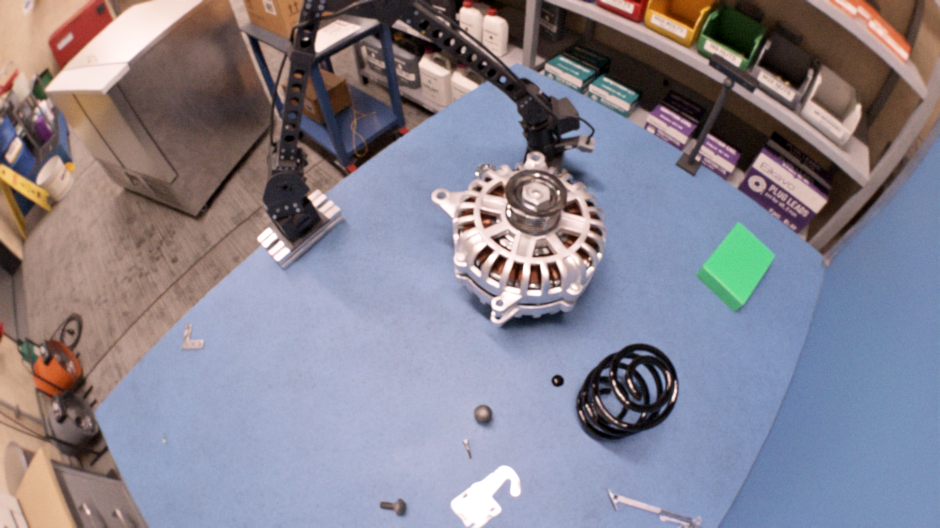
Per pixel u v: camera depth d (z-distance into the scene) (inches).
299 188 29.08
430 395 28.61
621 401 20.78
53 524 18.60
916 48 22.11
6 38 59.38
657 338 30.36
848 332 22.45
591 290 32.57
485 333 30.93
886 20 24.29
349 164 70.98
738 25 36.87
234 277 33.60
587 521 23.89
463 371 29.48
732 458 25.21
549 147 34.07
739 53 38.10
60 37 83.77
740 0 37.91
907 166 20.43
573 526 23.78
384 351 30.28
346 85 72.05
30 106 79.90
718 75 36.17
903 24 21.84
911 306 15.16
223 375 29.09
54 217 76.30
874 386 15.74
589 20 60.09
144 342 59.21
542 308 27.46
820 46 36.15
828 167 46.20
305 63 21.71
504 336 30.78
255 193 75.25
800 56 33.28
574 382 28.88
